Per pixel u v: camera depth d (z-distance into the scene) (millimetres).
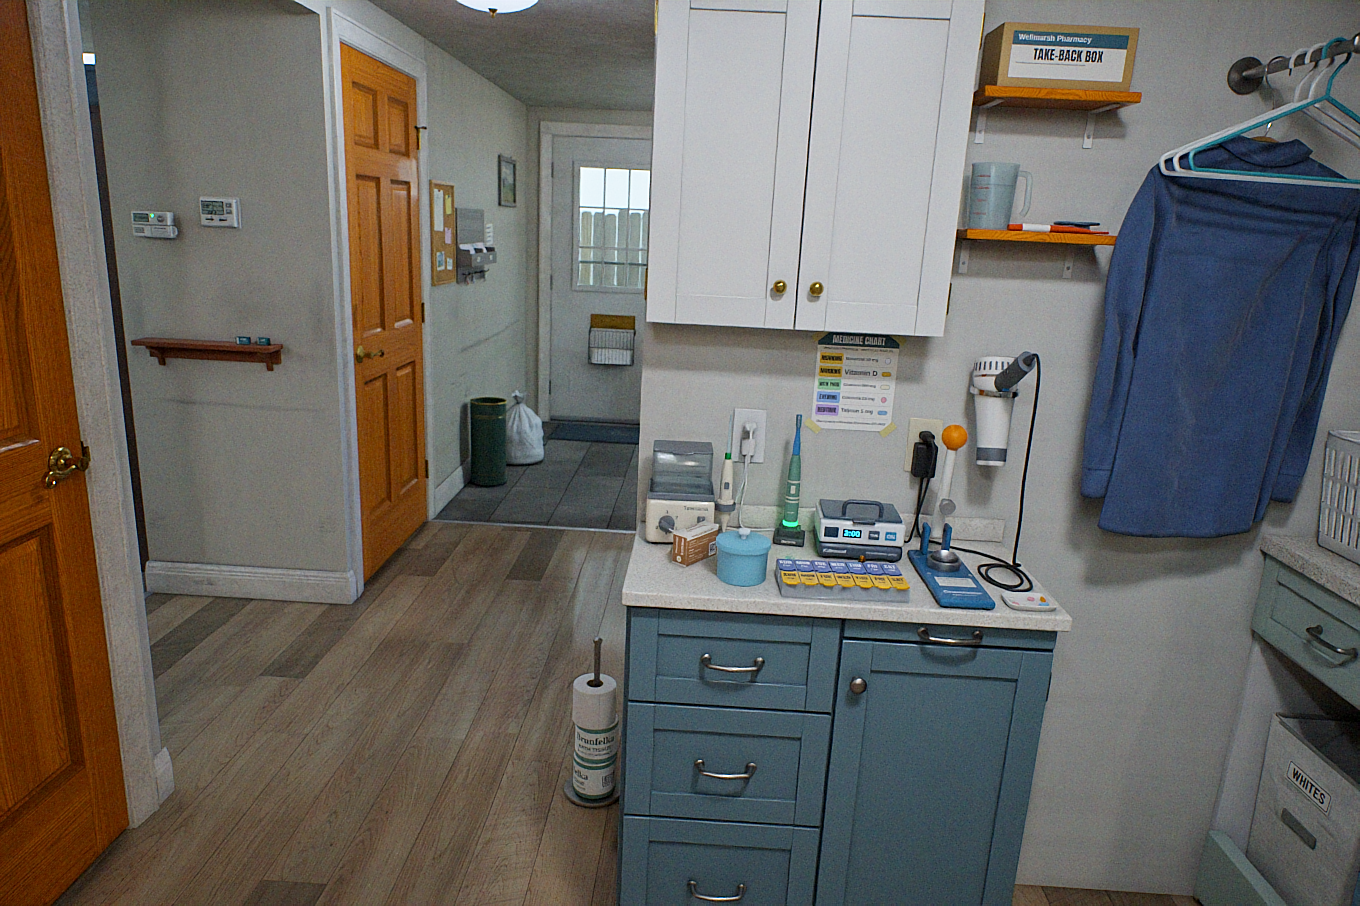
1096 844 2076
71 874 1949
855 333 1801
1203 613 1922
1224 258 1603
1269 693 1941
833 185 1591
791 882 1701
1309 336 1681
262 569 3425
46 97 1738
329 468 3316
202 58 2970
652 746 1639
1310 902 1780
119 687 2063
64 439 1853
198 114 3016
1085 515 1877
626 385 6635
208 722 2610
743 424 1844
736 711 1614
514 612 3436
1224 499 1747
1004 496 1874
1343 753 1925
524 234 6332
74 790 1943
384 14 3478
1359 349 1769
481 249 4899
